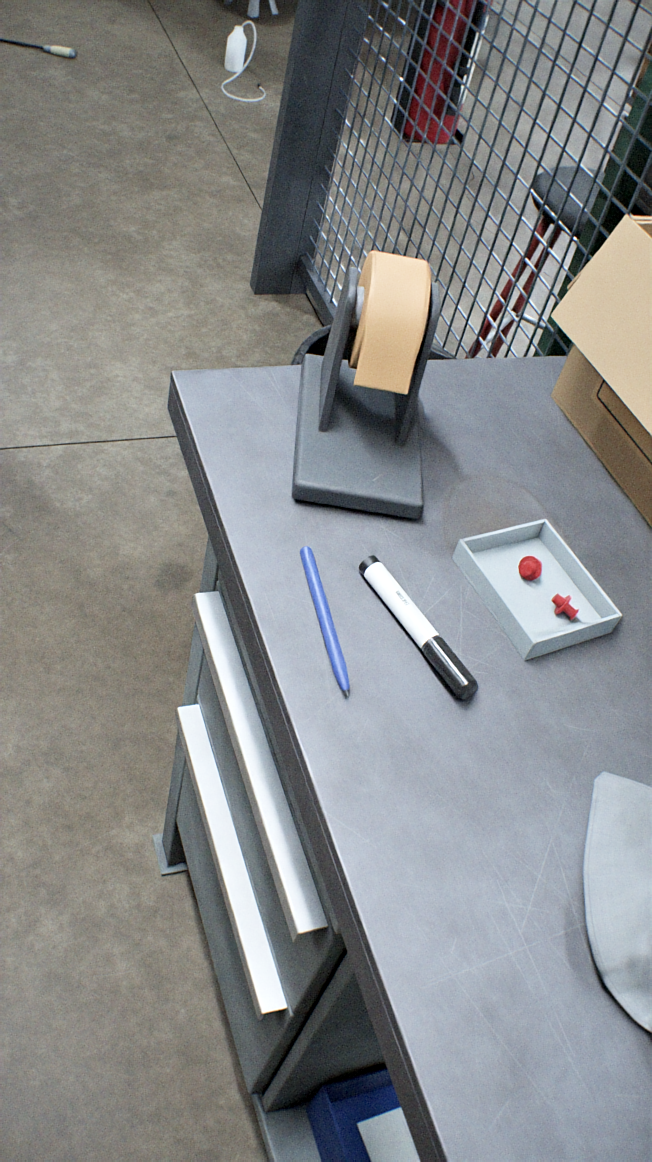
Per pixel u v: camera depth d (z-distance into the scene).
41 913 1.439
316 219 2.554
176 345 2.454
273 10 4.308
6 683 1.702
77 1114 1.256
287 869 0.808
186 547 1.998
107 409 2.242
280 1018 0.952
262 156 3.269
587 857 0.642
